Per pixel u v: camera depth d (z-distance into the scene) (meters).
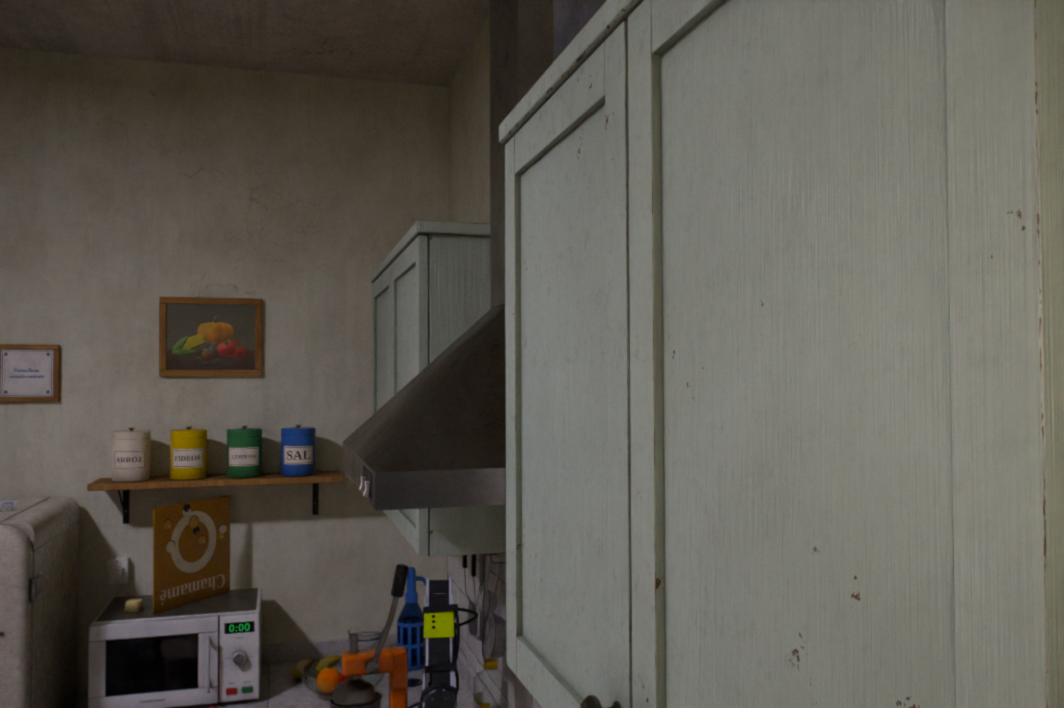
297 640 3.063
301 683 2.815
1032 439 0.351
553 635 0.987
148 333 2.956
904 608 0.434
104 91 2.937
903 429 0.435
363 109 3.172
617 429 0.780
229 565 2.913
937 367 0.413
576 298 0.914
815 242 0.507
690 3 0.645
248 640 2.635
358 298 3.150
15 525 2.309
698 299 0.648
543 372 1.027
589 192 0.877
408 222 3.206
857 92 0.471
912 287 0.429
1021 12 0.357
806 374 0.515
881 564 0.451
